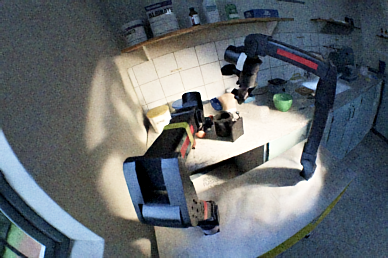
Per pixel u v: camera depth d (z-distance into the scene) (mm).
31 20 144
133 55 933
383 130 971
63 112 291
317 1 843
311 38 1048
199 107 463
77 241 257
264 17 792
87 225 241
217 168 1311
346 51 833
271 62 1123
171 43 947
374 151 1015
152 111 978
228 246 397
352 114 831
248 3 864
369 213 585
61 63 296
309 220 364
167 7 720
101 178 380
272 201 487
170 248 432
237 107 1024
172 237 470
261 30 989
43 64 221
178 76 1058
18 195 159
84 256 220
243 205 515
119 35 839
